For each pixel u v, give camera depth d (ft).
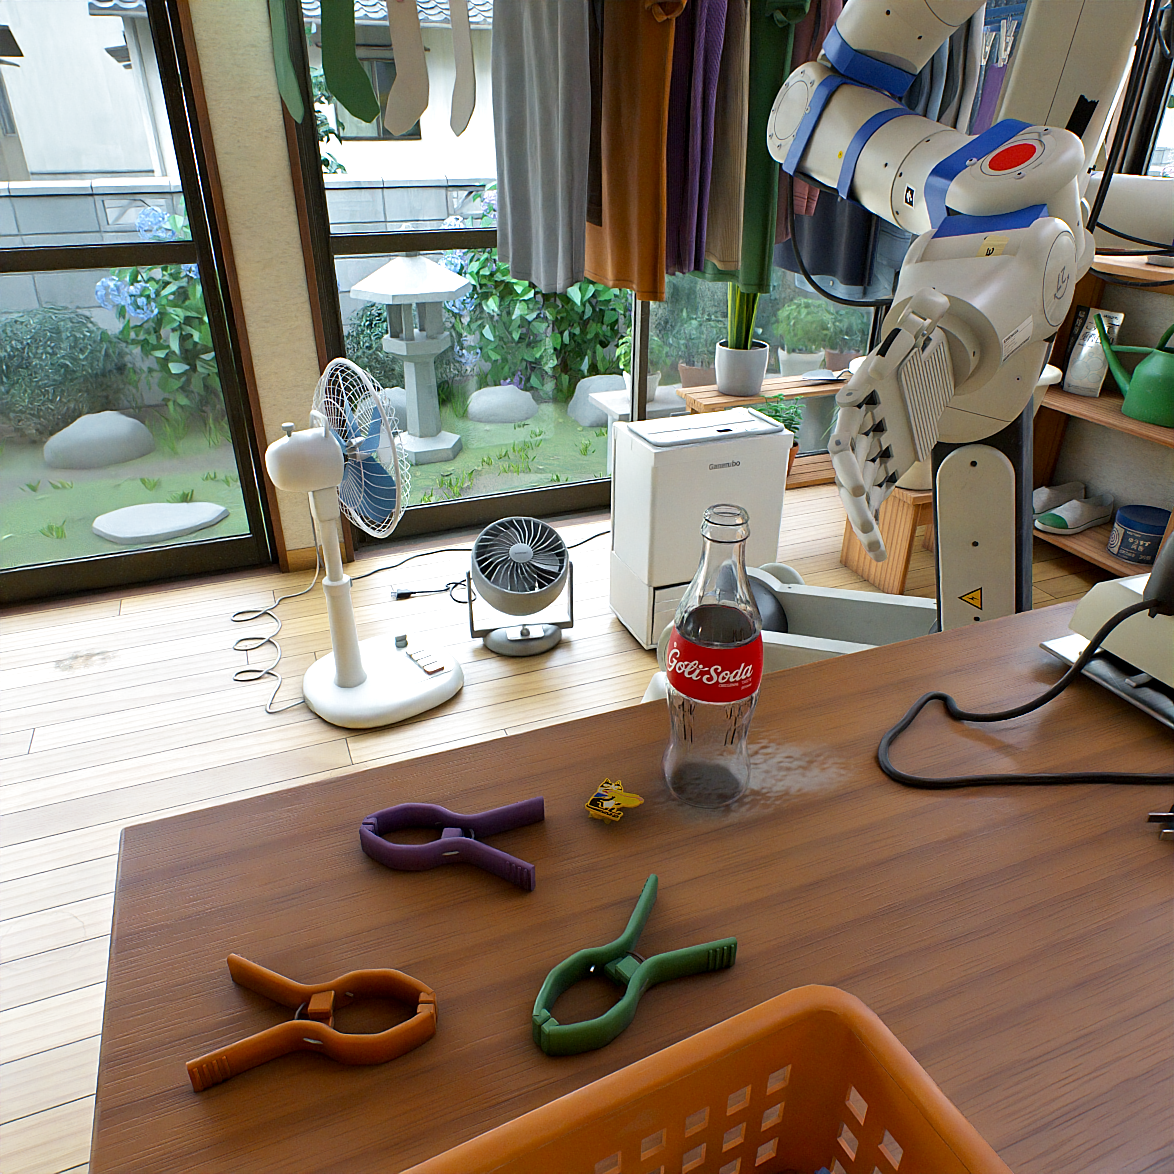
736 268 5.247
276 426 7.344
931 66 5.163
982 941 1.370
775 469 6.333
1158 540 7.268
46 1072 3.748
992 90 7.025
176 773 5.473
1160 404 6.980
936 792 1.675
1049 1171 1.069
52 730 5.860
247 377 7.064
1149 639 1.843
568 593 6.817
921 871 1.498
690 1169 0.970
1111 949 1.357
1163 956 1.345
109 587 7.645
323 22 4.203
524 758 1.764
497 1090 1.158
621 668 6.530
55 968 4.209
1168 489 7.672
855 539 7.824
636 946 1.361
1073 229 1.994
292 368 7.186
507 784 1.695
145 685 6.330
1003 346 1.807
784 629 4.433
